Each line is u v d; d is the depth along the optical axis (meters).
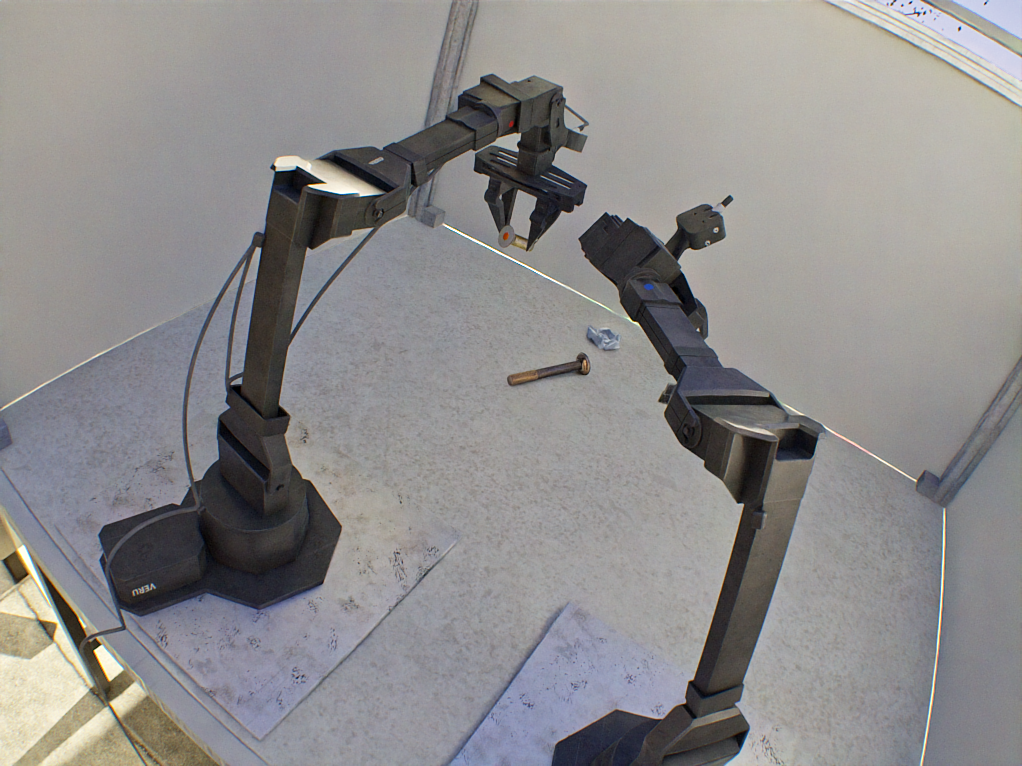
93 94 0.724
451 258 1.471
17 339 0.791
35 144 0.679
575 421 1.135
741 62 1.108
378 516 0.862
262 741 0.596
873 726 0.764
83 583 0.664
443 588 0.813
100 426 0.851
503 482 0.983
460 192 1.532
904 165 1.034
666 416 0.543
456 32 1.317
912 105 0.981
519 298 1.407
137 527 0.662
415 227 1.548
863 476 1.219
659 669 0.777
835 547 1.039
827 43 1.013
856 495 1.166
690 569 0.934
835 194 1.125
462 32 1.317
